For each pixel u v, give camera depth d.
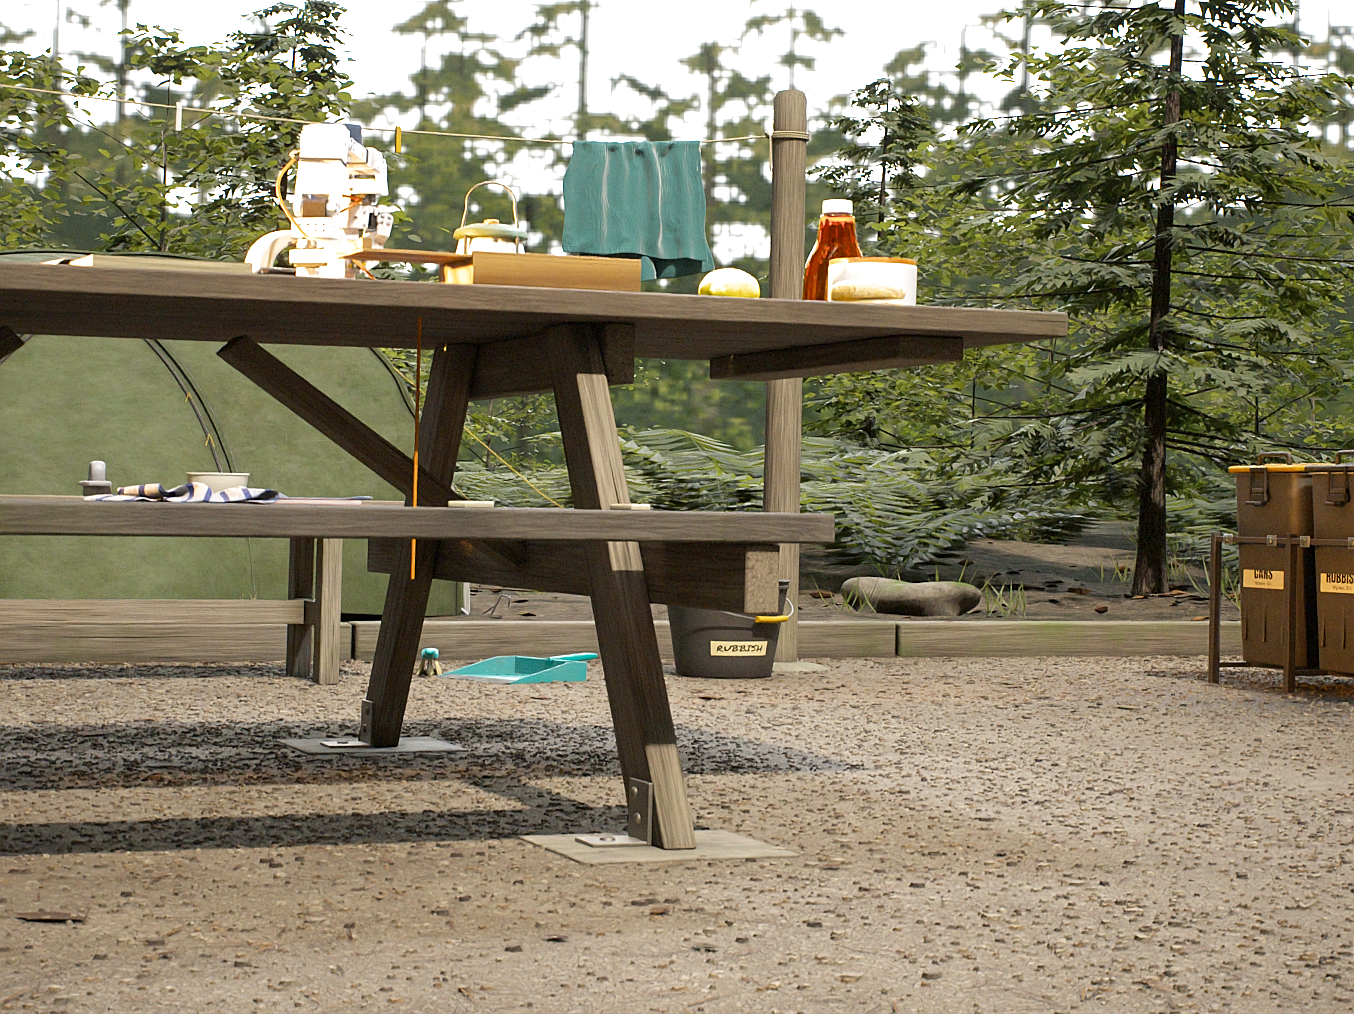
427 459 3.673
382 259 3.081
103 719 4.341
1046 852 2.835
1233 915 2.413
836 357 3.426
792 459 6.019
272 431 7.694
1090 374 8.730
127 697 4.845
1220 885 2.607
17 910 2.333
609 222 5.904
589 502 3.033
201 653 5.940
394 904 2.396
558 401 3.149
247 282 2.896
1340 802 3.388
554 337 3.171
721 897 2.469
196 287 2.876
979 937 2.262
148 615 5.263
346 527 2.533
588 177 5.881
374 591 7.551
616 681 2.929
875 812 3.161
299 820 3.016
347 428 3.287
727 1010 1.916
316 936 2.214
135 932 2.223
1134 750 4.082
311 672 5.606
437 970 2.061
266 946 2.160
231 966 2.067
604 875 2.604
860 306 3.163
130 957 2.102
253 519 2.500
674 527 2.654
